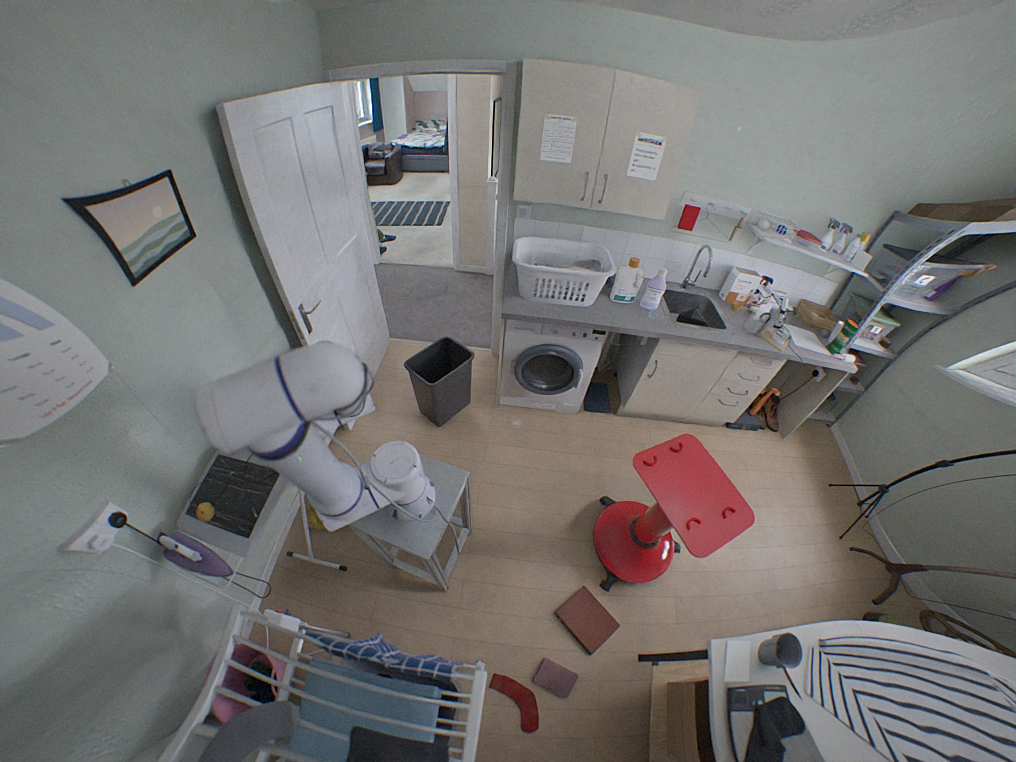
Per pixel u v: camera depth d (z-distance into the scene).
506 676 1.379
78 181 0.592
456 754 1.109
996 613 1.330
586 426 2.422
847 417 2.292
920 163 1.268
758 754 0.628
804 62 1.085
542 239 1.905
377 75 1.437
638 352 2.163
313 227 1.573
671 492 1.262
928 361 1.585
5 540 0.564
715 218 1.791
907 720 0.713
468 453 2.231
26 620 0.607
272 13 0.970
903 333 1.753
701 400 2.169
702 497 1.247
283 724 0.536
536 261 1.995
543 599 1.644
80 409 0.647
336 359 0.512
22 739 0.656
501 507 1.988
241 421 0.448
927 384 1.579
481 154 2.878
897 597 1.482
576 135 1.370
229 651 0.641
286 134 1.197
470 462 2.186
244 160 1.006
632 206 1.576
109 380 0.731
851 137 1.236
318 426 0.631
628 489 2.093
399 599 1.607
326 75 1.414
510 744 1.154
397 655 0.832
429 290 3.533
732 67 1.165
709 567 1.744
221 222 1.105
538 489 2.077
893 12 0.907
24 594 0.596
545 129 1.368
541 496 2.046
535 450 2.270
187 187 0.892
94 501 0.684
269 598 1.523
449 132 2.836
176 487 1.027
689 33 1.104
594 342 1.958
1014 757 0.714
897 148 1.237
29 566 0.592
